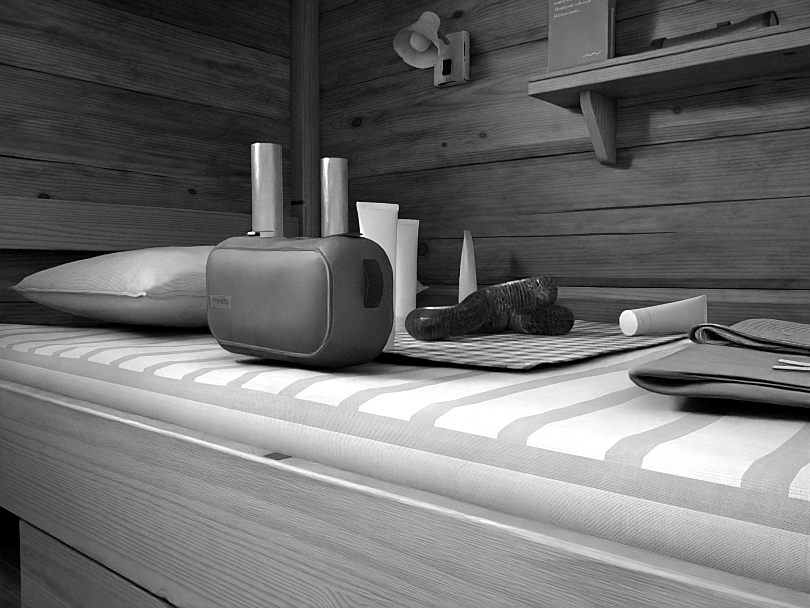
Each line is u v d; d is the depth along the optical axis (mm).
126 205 1396
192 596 601
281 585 522
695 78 1106
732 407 508
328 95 1738
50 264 1329
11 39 1264
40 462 795
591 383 607
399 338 922
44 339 1002
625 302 1257
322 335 617
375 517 457
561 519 406
